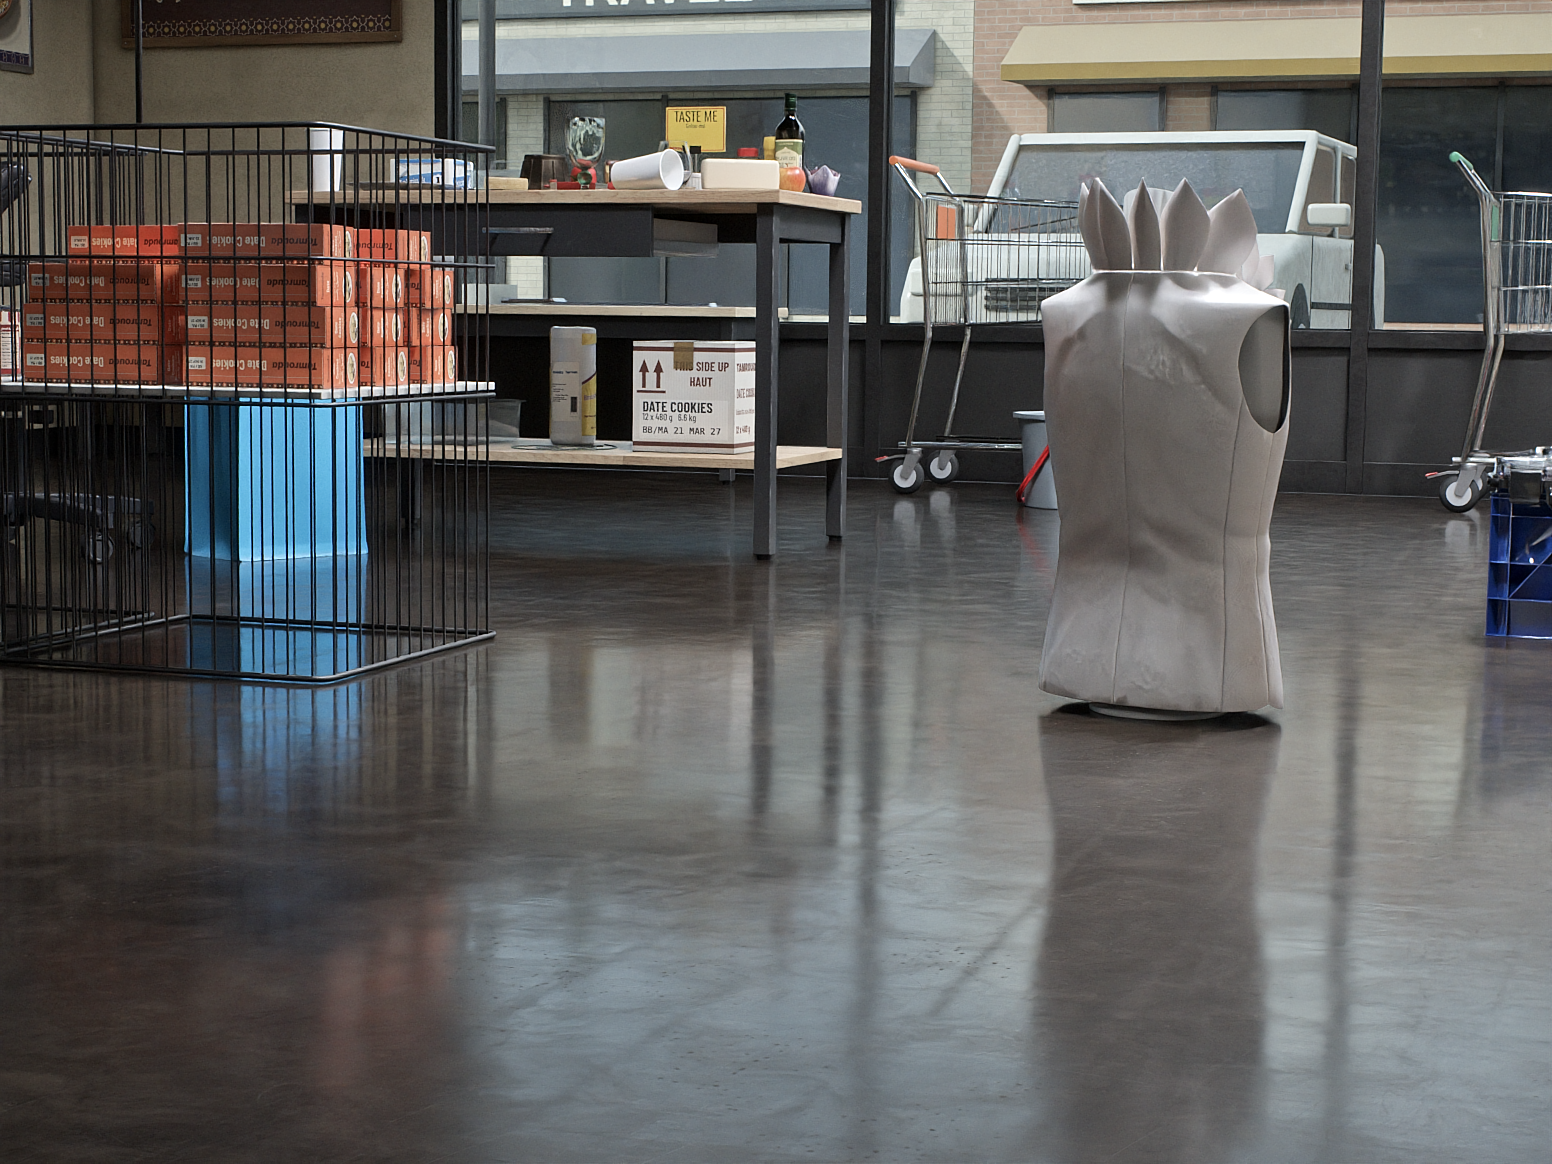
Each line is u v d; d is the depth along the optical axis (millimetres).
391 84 8828
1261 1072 1857
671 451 5809
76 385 3796
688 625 4441
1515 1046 1931
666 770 3043
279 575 5179
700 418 5777
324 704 3514
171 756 3097
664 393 5798
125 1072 1824
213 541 3737
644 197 5591
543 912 2321
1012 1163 1651
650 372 5805
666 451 5812
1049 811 2820
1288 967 2157
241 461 5429
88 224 4107
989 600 4883
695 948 2197
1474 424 7156
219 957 2147
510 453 5779
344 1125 1712
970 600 4879
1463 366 7790
